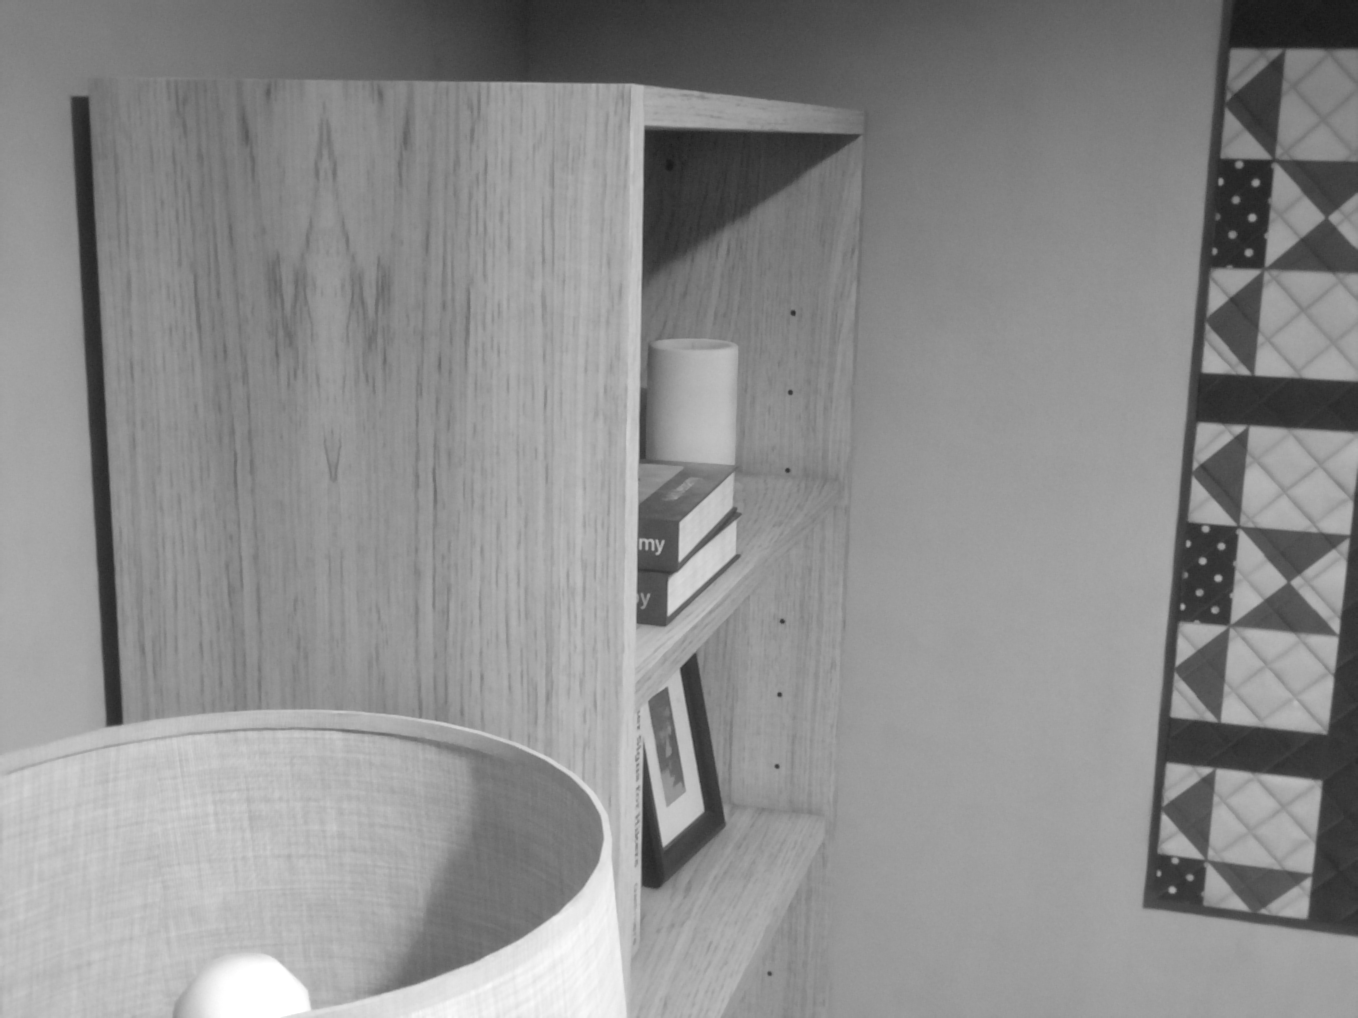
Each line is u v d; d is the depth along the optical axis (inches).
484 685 32.46
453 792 31.88
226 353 32.56
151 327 32.91
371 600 32.77
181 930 32.92
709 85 53.76
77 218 33.26
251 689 33.98
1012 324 52.62
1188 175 50.26
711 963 45.63
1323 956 53.94
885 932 58.07
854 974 58.73
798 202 51.83
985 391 53.28
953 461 54.03
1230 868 53.53
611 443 30.69
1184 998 55.54
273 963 27.09
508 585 31.87
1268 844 53.03
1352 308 49.11
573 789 29.02
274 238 31.76
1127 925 55.57
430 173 30.61
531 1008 23.32
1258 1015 54.95
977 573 54.56
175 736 31.63
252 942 33.51
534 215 30.21
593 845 28.67
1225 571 51.68
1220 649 52.20
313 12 41.55
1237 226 49.54
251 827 32.71
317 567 32.96
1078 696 54.46
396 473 32.05
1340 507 50.34
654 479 40.89
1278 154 48.82
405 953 33.53
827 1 52.19
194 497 33.43
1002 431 53.39
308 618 33.26
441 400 31.47
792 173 51.70
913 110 52.13
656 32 53.89
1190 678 52.65
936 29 51.44
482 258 30.66
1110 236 51.25
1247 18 48.31
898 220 52.95
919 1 51.41
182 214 32.21
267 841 32.88
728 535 42.17
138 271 32.73
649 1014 42.92
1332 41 47.81
